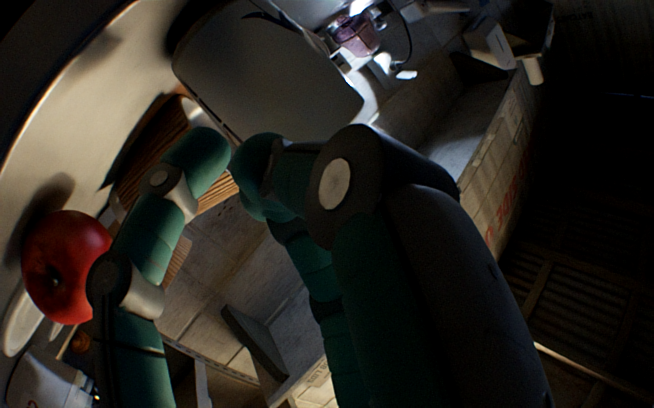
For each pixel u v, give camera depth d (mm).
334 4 303
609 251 1042
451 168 724
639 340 550
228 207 661
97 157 113
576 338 924
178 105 153
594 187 1369
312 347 598
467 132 784
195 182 72
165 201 62
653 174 897
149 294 52
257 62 91
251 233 704
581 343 879
